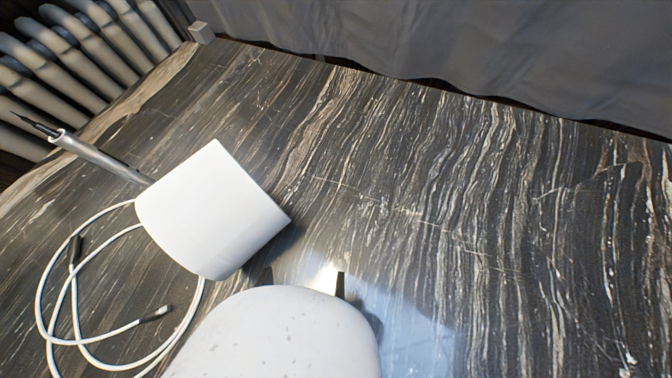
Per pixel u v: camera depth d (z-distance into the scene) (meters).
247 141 0.397
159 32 0.716
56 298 0.307
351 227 0.303
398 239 0.288
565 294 0.241
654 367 0.208
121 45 0.644
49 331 0.284
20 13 0.611
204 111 0.447
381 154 0.351
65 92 0.591
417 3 0.314
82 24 0.569
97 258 0.327
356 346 0.072
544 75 0.319
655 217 0.265
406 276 0.268
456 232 0.284
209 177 0.209
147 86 0.510
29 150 0.573
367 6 0.353
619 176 0.291
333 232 0.303
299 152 0.372
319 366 0.061
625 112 0.312
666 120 0.295
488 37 0.310
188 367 0.062
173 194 0.204
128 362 0.261
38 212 0.380
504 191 0.301
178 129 0.432
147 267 0.312
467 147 0.338
